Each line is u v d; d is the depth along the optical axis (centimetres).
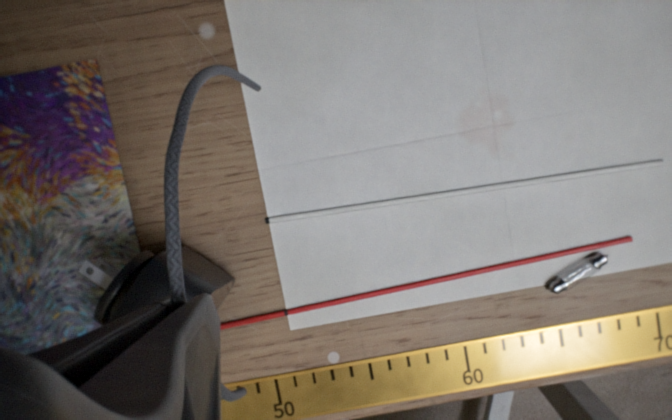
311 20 29.0
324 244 30.3
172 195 13.1
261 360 31.0
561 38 29.0
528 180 29.6
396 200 29.7
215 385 13.4
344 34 29.1
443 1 28.9
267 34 29.1
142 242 30.4
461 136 29.6
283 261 30.4
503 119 29.5
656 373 113.4
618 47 29.0
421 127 29.5
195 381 12.0
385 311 30.6
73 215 30.2
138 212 30.2
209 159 29.9
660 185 29.7
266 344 30.9
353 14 29.0
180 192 30.1
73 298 30.6
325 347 30.9
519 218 30.0
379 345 30.9
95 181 30.0
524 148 29.6
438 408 114.7
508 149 29.6
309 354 31.0
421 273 30.4
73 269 30.5
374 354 30.9
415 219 30.1
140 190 30.1
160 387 7.8
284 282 30.5
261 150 29.8
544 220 30.0
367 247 30.3
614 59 29.1
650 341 30.6
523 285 30.4
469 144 29.6
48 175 29.9
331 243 30.3
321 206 30.0
